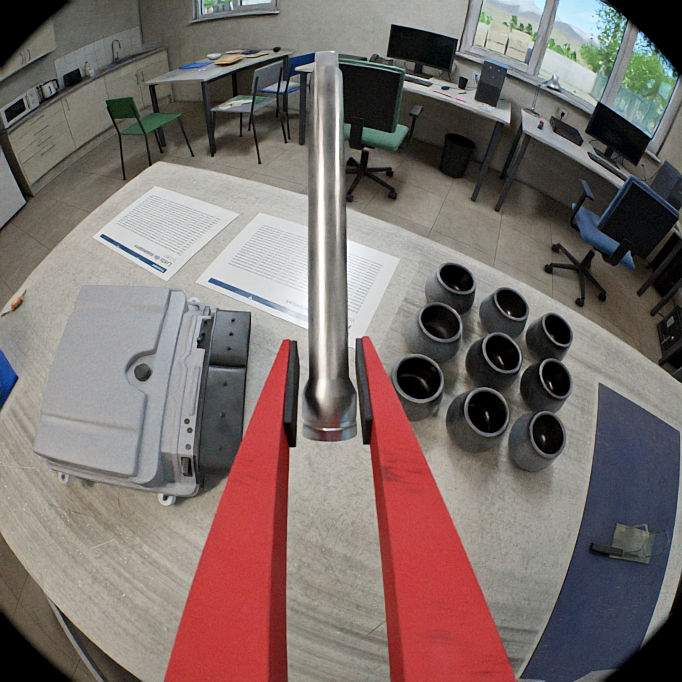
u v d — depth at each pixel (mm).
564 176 2215
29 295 506
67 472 305
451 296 494
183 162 2384
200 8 2172
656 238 1181
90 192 2187
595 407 464
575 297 1868
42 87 1663
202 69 2021
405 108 2471
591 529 348
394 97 1429
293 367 97
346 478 396
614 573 299
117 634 236
